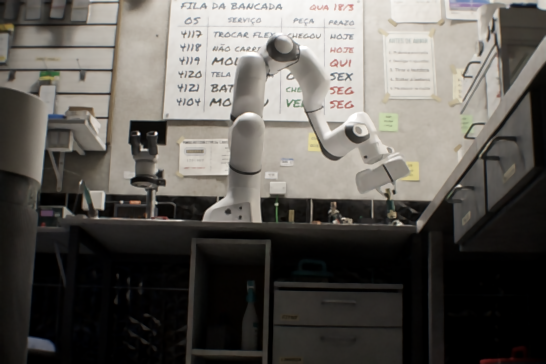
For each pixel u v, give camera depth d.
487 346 3.071
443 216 2.284
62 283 3.154
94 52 3.377
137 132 2.766
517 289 3.122
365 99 3.327
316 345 2.527
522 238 1.791
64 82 3.346
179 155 3.278
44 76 3.344
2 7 3.438
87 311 3.125
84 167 3.276
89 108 2.991
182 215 3.213
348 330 2.537
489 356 3.060
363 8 3.428
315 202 3.218
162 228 2.643
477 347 3.070
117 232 2.730
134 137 2.745
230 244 2.640
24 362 1.767
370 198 3.226
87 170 3.272
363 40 3.392
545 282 3.075
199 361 2.767
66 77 3.352
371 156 2.964
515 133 1.414
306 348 2.525
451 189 1.992
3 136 1.783
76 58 3.372
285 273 3.151
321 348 2.524
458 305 3.111
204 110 3.319
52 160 3.156
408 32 3.397
